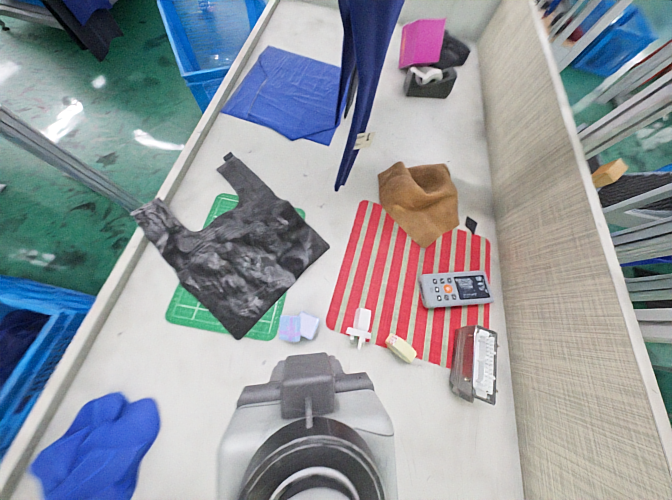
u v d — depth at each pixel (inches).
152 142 53.80
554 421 12.87
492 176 22.52
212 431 13.26
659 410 9.49
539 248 15.98
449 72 24.79
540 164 17.35
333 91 24.93
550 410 13.19
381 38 8.41
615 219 43.97
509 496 13.54
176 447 12.84
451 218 19.05
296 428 3.82
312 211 19.31
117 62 62.30
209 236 17.06
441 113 25.62
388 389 14.97
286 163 20.89
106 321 14.77
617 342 10.98
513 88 22.20
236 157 20.05
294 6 30.63
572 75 83.07
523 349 15.58
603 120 15.02
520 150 19.63
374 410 4.59
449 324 16.89
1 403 19.23
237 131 21.69
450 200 18.71
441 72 25.12
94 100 56.67
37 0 56.63
